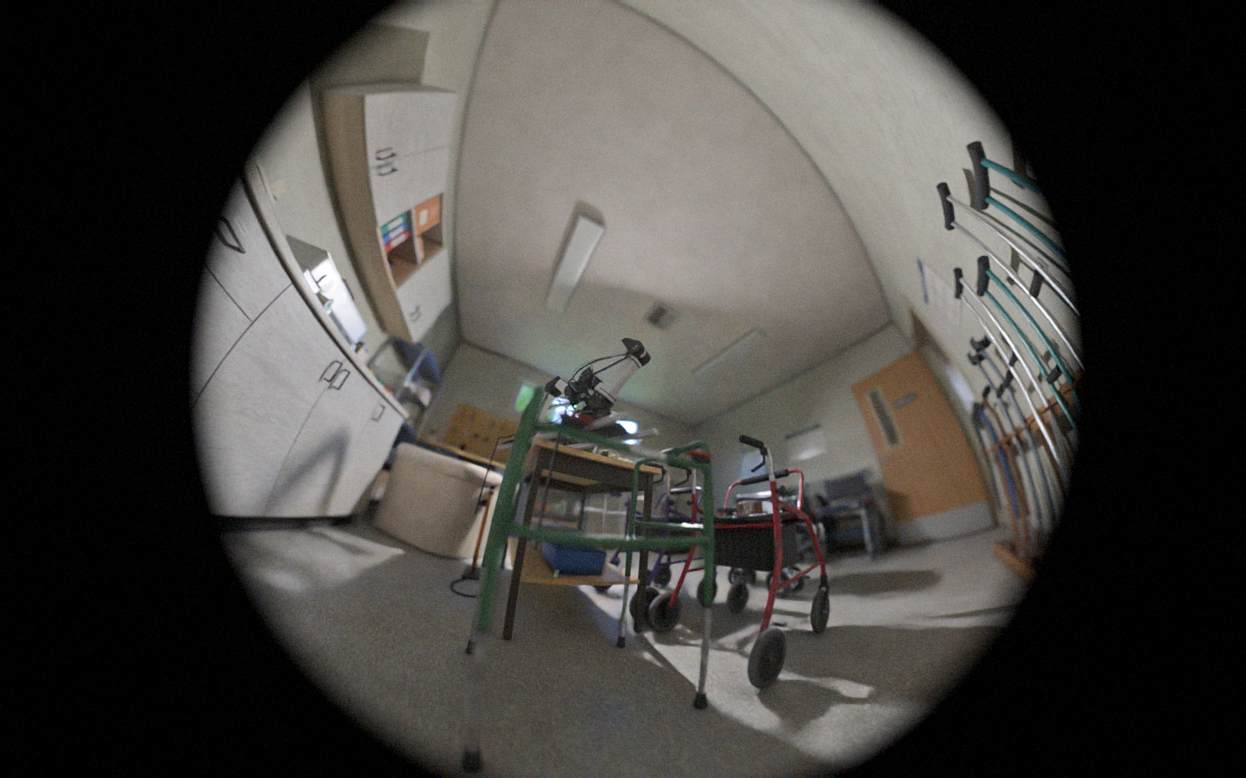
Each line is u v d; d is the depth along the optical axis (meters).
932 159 0.269
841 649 0.355
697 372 3.462
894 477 1.589
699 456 0.609
